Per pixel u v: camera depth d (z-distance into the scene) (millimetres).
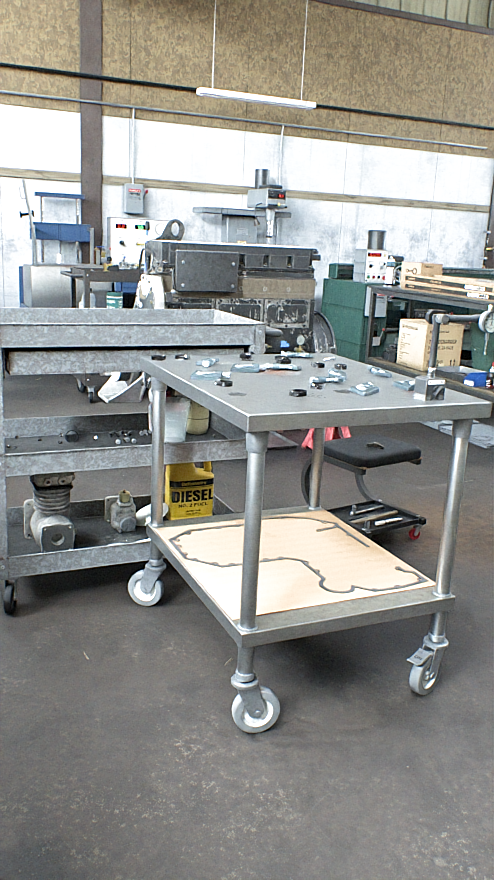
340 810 1760
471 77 8905
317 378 2143
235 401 1873
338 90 8286
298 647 2456
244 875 1568
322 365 2430
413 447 3324
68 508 2745
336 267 7789
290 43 7945
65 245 7554
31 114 7139
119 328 2479
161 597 2671
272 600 2090
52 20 7003
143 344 2525
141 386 4333
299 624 1977
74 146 7360
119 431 3060
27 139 7178
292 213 8439
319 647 2462
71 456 2521
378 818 1742
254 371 2282
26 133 7162
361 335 7397
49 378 6637
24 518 2826
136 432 3058
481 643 2537
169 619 2593
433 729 2073
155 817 1711
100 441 2902
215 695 2177
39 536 2692
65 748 1924
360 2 8360
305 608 2062
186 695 2170
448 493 2104
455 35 8687
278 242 8458
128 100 7442
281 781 1845
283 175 8287
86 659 2327
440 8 8760
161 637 2475
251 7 7694
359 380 2244
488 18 9071
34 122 7166
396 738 2027
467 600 2842
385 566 2347
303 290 4545
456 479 2084
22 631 2469
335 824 1717
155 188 7769
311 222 8558
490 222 9501
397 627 2616
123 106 7400
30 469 2476
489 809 1787
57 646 2391
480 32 8819
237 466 4361
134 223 7464
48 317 2840
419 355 5658
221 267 4236
